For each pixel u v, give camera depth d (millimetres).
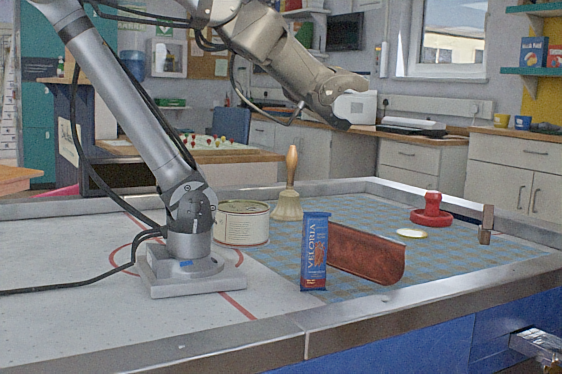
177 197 693
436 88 3565
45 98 4787
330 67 844
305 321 564
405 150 3220
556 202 2393
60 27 652
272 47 727
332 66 853
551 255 839
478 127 2730
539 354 706
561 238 993
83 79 2652
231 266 778
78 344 556
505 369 759
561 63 2633
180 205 691
